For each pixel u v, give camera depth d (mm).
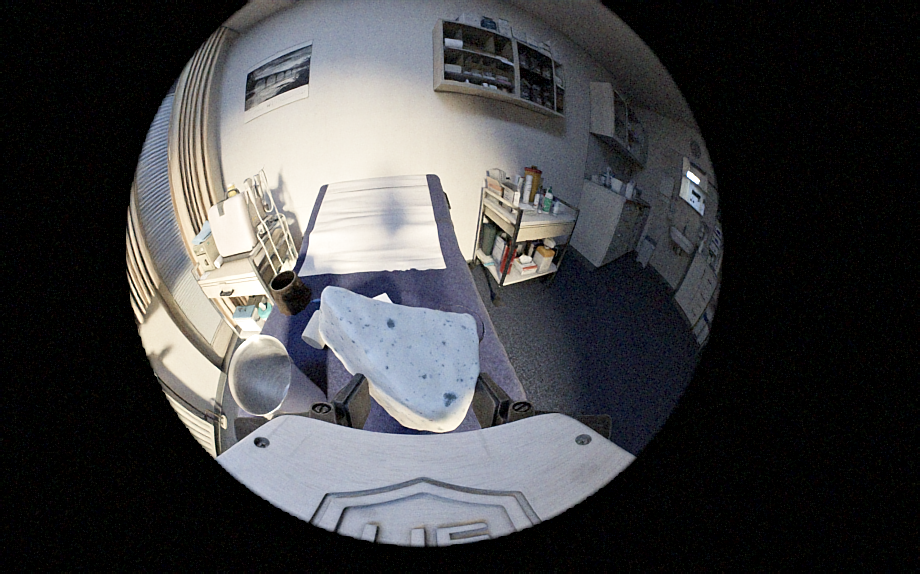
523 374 780
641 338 613
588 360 717
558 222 980
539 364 811
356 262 641
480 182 1277
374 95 840
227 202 486
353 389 73
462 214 1390
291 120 778
